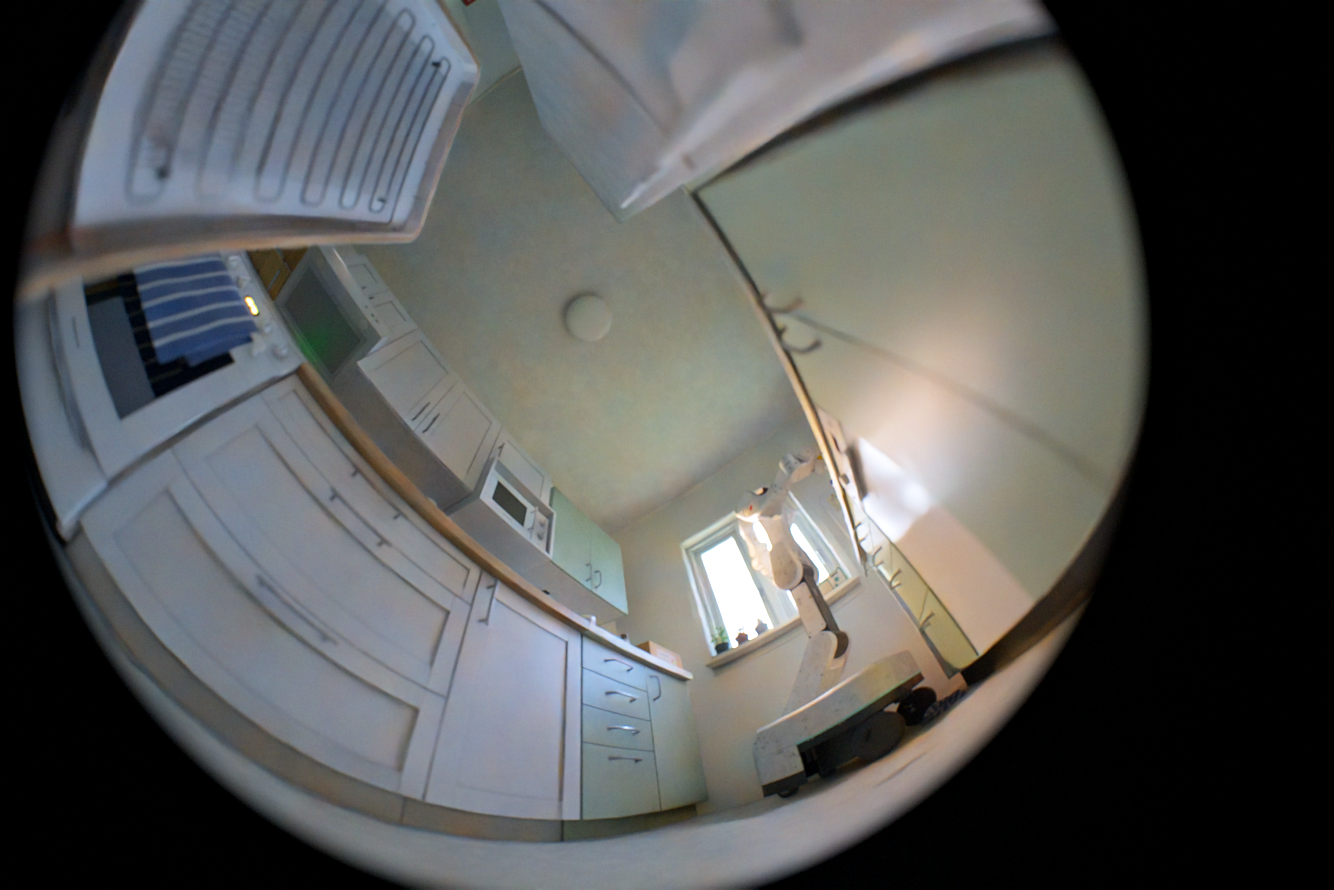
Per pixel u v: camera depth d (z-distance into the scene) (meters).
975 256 0.145
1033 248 0.081
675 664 1.256
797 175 0.328
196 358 0.425
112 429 0.174
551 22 0.438
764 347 2.561
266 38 0.190
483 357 2.584
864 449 0.583
